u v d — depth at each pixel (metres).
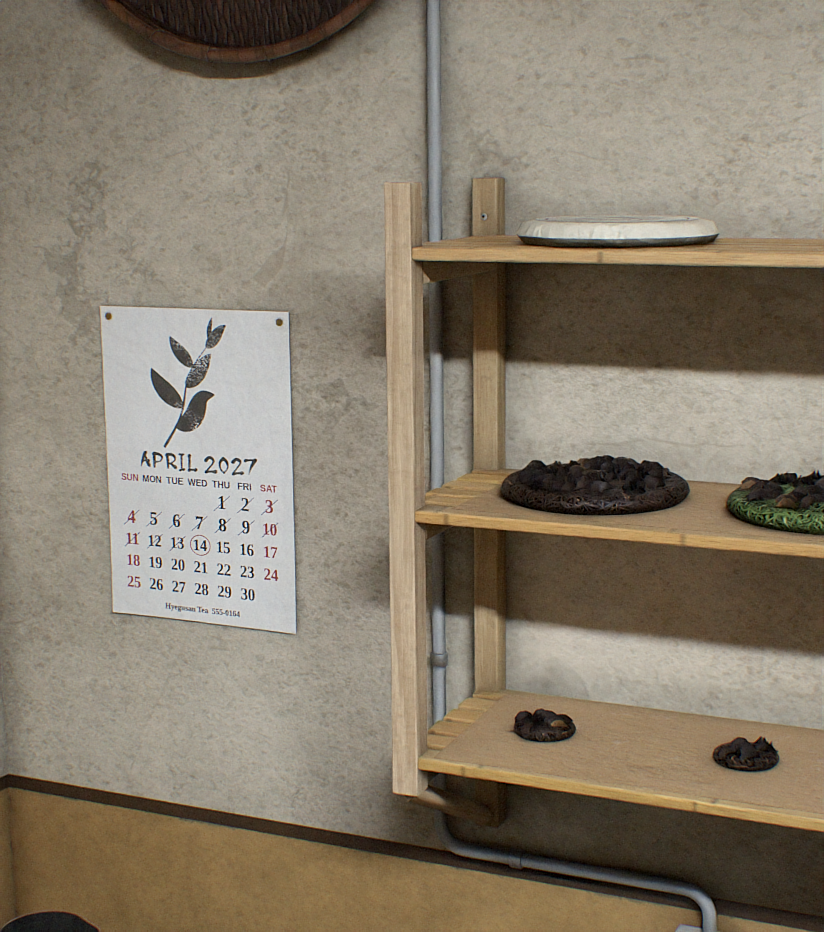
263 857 2.035
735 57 1.631
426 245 1.579
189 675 2.034
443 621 1.856
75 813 2.146
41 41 1.962
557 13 1.698
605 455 1.704
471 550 1.845
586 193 1.718
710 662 1.752
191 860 2.082
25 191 2.009
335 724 1.959
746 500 1.524
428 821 1.930
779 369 1.667
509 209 1.756
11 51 1.982
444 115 1.768
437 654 1.861
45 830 2.173
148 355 1.973
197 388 1.952
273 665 1.981
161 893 2.111
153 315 1.960
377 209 1.820
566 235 1.505
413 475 1.578
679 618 1.758
